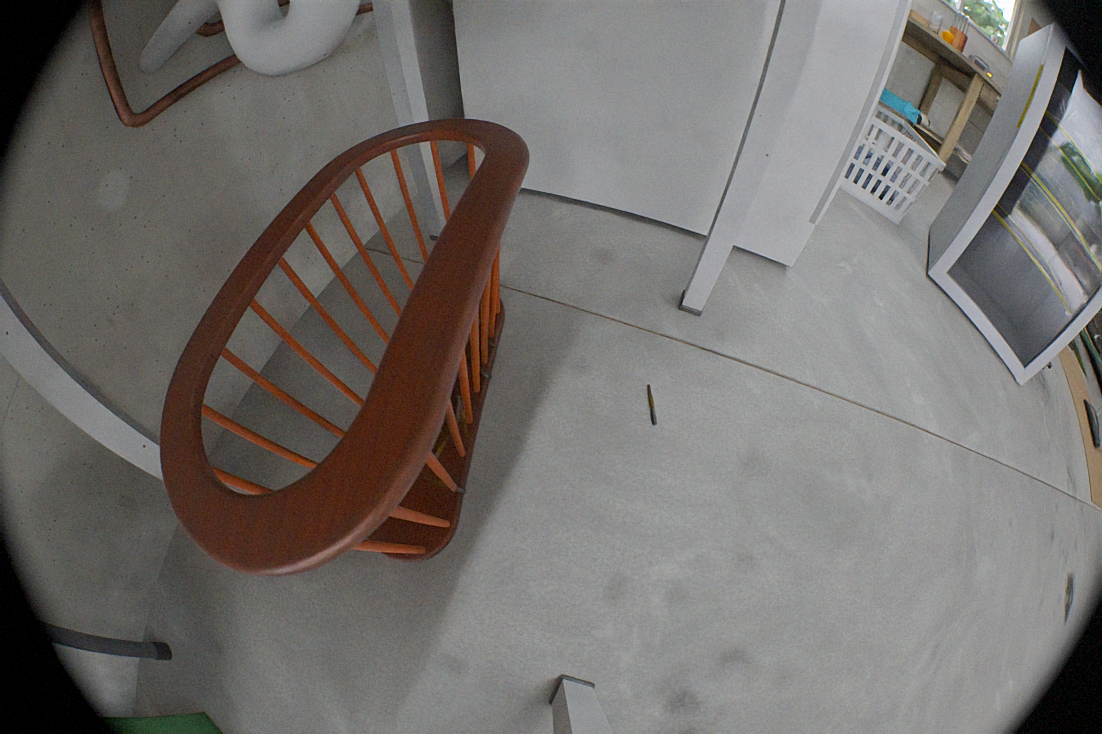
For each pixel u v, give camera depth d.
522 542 0.338
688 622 0.288
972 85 0.772
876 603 0.266
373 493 0.123
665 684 0.250
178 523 0.279
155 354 0.246
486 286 0.332
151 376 0.242
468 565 0.321
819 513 0.346
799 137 0.390
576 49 0.411
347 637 0.257
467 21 0.405
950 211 0.614
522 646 0.275
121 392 0.197
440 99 0.611
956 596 0.231
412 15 0.421
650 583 0.315
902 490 0.349
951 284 0.570
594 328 0.493
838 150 0.373
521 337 0.481
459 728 0.214
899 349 0.494
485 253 0.200
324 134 0.403
